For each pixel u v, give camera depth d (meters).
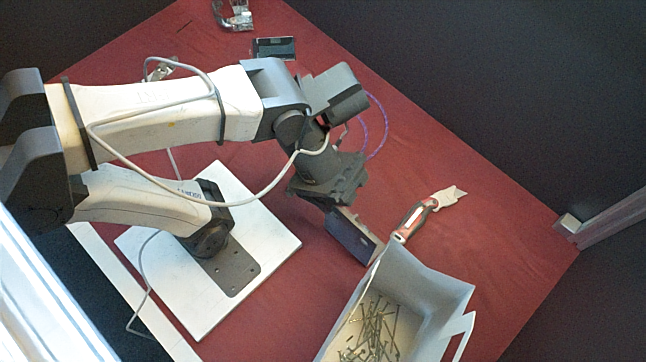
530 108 0.682
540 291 0.733
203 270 0.722
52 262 1.473
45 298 0.172
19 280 0.175
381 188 0.806
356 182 0.579
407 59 0.817
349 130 0.858
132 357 1.354
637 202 0.612
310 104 0.508
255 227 0.755
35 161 0.332
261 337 0.693
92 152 0.370
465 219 0.784
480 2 0.625
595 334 0.473
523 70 0.646
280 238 0.748
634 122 0.573
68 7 0.820
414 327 0.703
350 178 0.572
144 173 0.366
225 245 0.721
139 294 0.719
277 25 0.968
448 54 0.734
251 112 0.432
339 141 0.618
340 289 0.727
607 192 0.678
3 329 0.168
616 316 0.465
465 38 0.686
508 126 0.740
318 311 0.711
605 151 0.633
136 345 1.369
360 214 0.784
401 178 0.816
